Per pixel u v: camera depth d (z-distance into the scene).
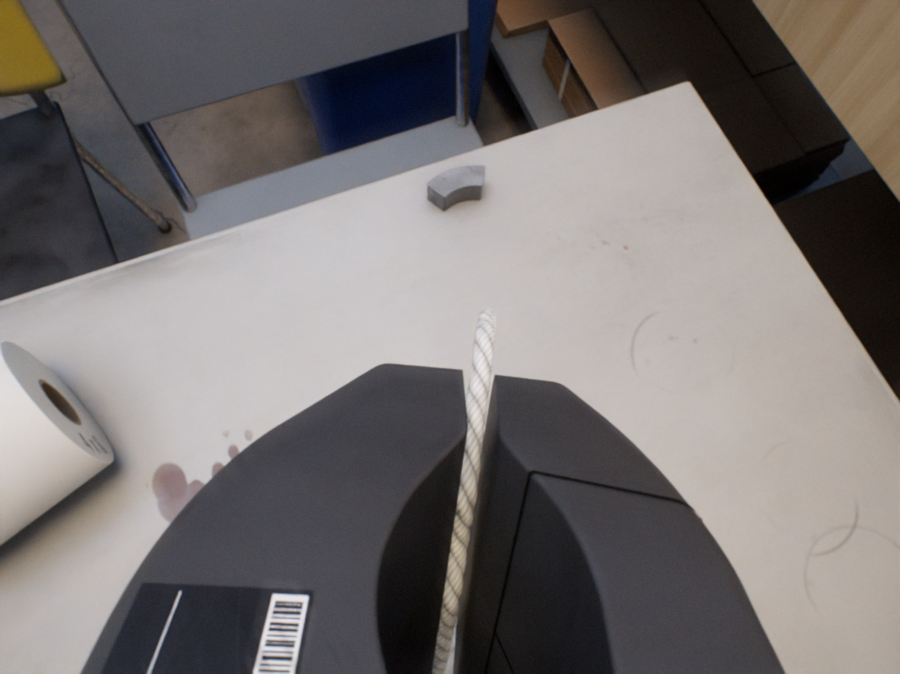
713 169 0.574
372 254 0.536
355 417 0.098
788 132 1.122
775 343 0.517
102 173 1.062
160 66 0.703
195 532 0.071
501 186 0.562
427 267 0.533
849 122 0.537
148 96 0.725
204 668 0.058
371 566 0.070
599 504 0.083
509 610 0.100
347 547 0.072
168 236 1.368
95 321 0.509
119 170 1.421
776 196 1.216
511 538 0.097
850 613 0.449
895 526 0.470
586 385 0.501
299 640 0.061
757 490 0.476
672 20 1.204
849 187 1.002
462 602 0.135
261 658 0.059
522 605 0.095
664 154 0.578
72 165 0.897
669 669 0.063
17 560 0.447
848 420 0.497
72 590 0.441
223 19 0.687
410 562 0.090
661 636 0.066
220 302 0.517
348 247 0.538
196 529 0.072
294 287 0.524
